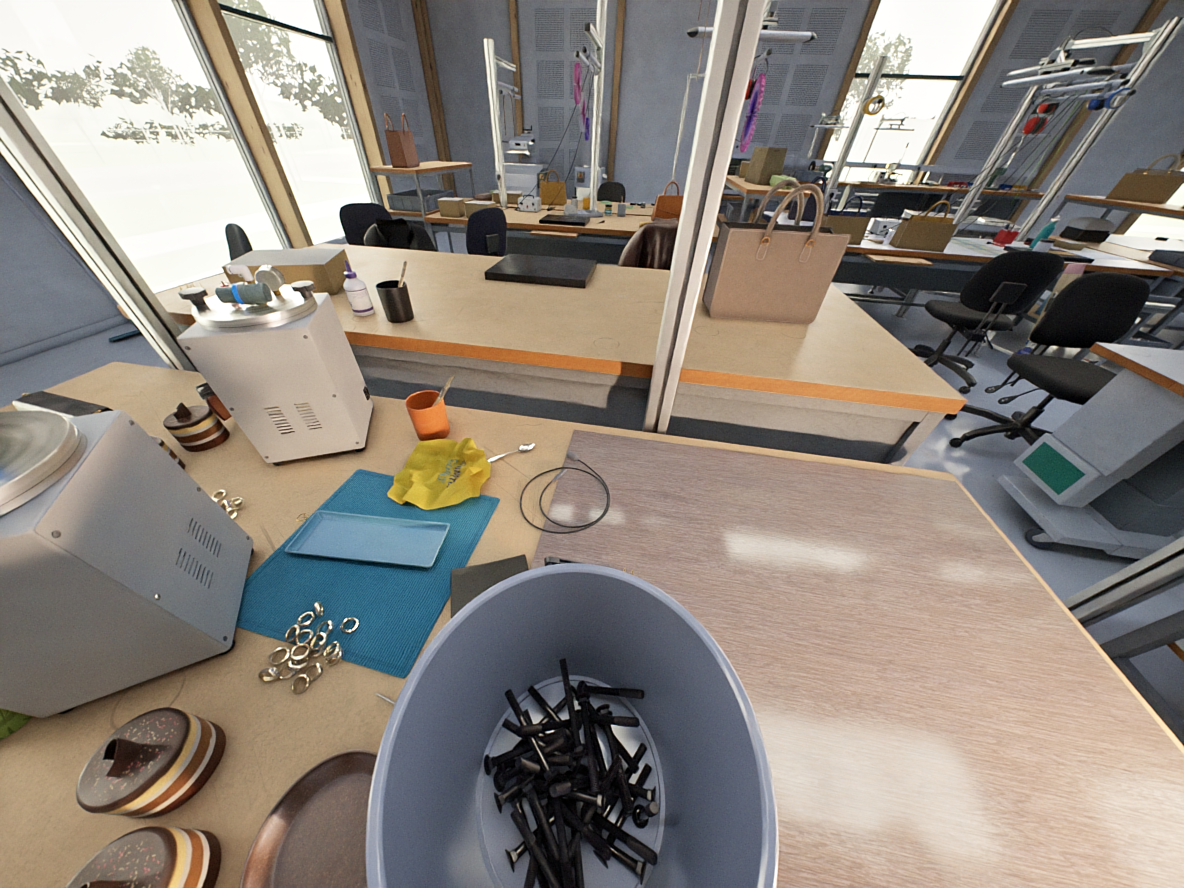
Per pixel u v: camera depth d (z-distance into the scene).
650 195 7.220
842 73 5.737
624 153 6.873
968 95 5.579
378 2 5.229
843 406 0.907
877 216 6.656
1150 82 5.230
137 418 0.914
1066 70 2.182
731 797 0.275
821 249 1.027
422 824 0.274
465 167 3.874
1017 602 0.604
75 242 0.899
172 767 0.373
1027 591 0.619
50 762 0.419
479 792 0.404
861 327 1.152
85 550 0.351
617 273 1.530
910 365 0.959
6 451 0.349
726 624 0.564
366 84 5.232
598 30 2.834
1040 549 1.592
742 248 1.045
